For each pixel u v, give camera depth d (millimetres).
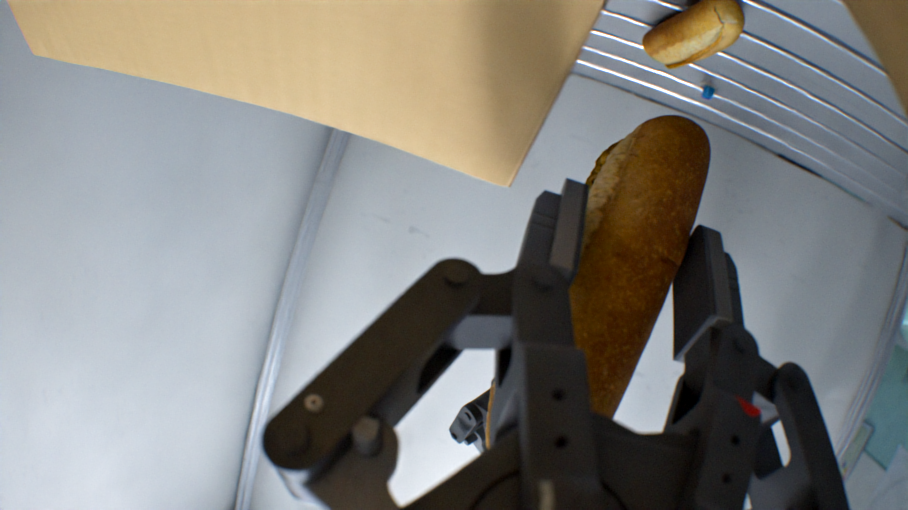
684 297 132
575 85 614
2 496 314
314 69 112
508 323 110
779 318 549
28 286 321
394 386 89
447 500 77
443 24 90
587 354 130
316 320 750
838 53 248
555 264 114
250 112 537
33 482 358
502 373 115
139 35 110
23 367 332
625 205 139
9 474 324
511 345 117
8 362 314
